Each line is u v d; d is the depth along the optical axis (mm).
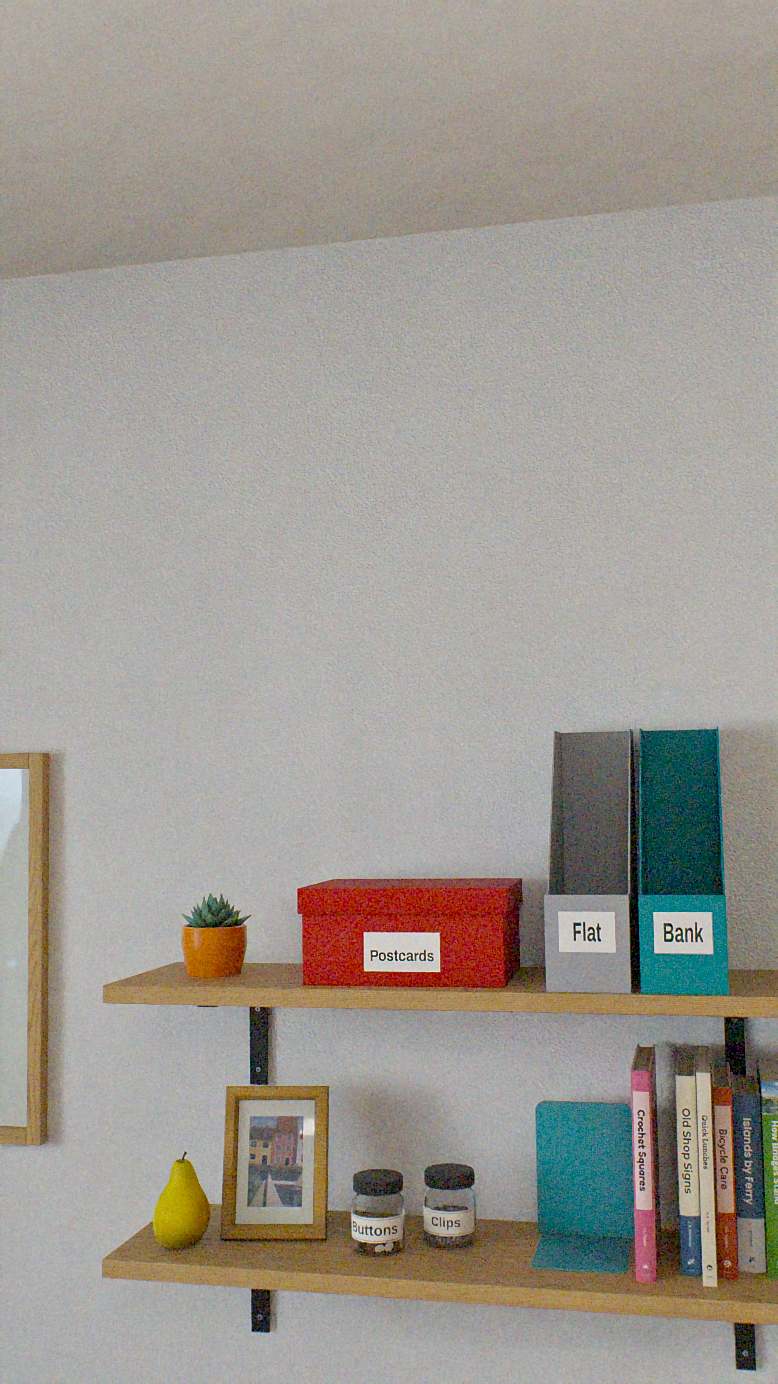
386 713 1809
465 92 1480
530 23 1350
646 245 1777
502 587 1786
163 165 1640
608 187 1717
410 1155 1758
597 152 1623
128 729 1891
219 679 1866
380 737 1809
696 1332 1663
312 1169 1677
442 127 1557
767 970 1667
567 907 1514
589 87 1474
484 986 1552
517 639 1777
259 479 1875
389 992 1542
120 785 1887
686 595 1732
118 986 1617
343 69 1430
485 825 1768
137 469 1917
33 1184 1872
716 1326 1658
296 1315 1776
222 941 1676
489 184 1704
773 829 1686
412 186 1706
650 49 1400
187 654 1879
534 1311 1708
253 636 1860
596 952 1503
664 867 1700
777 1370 1639
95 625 1914
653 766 1712
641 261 1777
